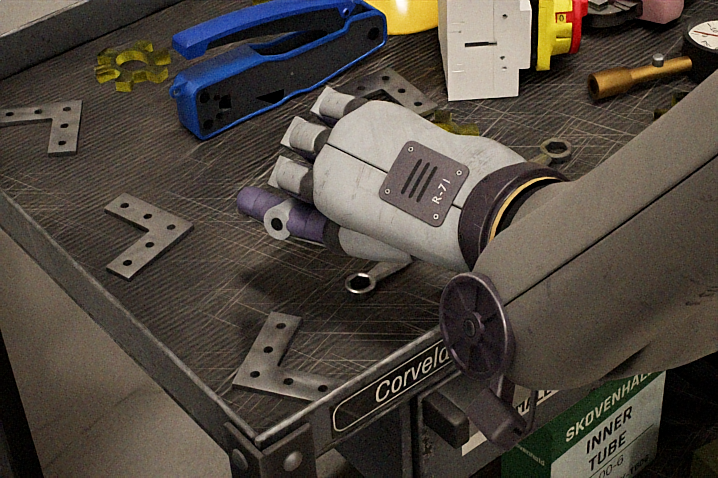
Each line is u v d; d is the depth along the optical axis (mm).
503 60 976
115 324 825
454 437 790
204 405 764
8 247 1231
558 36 976
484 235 686
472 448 861
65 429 1382
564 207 547
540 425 901
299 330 832
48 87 1041
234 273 873
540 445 1494
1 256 1231
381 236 741
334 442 768
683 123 486
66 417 1375
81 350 1345
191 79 957
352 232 758
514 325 570
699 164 477
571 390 904
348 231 761
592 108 981
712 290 514
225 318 843
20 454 1260
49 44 1065
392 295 850
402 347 770
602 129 962
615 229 516
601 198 523
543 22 965
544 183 694
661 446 1693
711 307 610
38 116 1006
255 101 990
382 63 1039
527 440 1508
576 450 1522
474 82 986
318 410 744
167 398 1454
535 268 555
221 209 921
